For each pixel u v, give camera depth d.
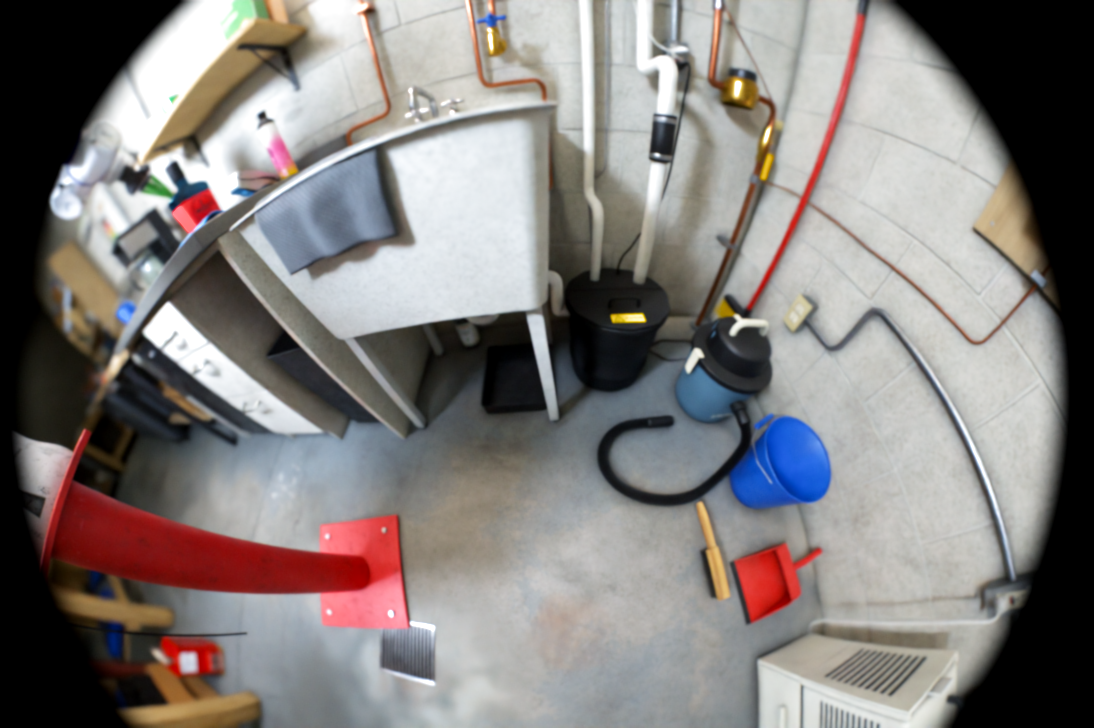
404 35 0.260
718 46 0.234
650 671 0.448
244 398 0.621
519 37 0.313
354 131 0.461
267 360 0.595
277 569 0.337
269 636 0.455
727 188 0.641
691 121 0.478
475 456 0.875
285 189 0.201
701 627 0.495
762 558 0.564
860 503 0.379
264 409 0.690
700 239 0.835
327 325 0.461
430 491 0.811
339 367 0.600
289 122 0.355
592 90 0.419
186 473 0.867
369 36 0.224
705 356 0.693
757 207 0.666
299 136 0.407
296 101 0.310
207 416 0.813
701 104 0.424
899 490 0.265
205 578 0.177
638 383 0.988
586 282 0.801
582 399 0.969
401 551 0.696
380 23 0.210
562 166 0.649
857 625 0.257
